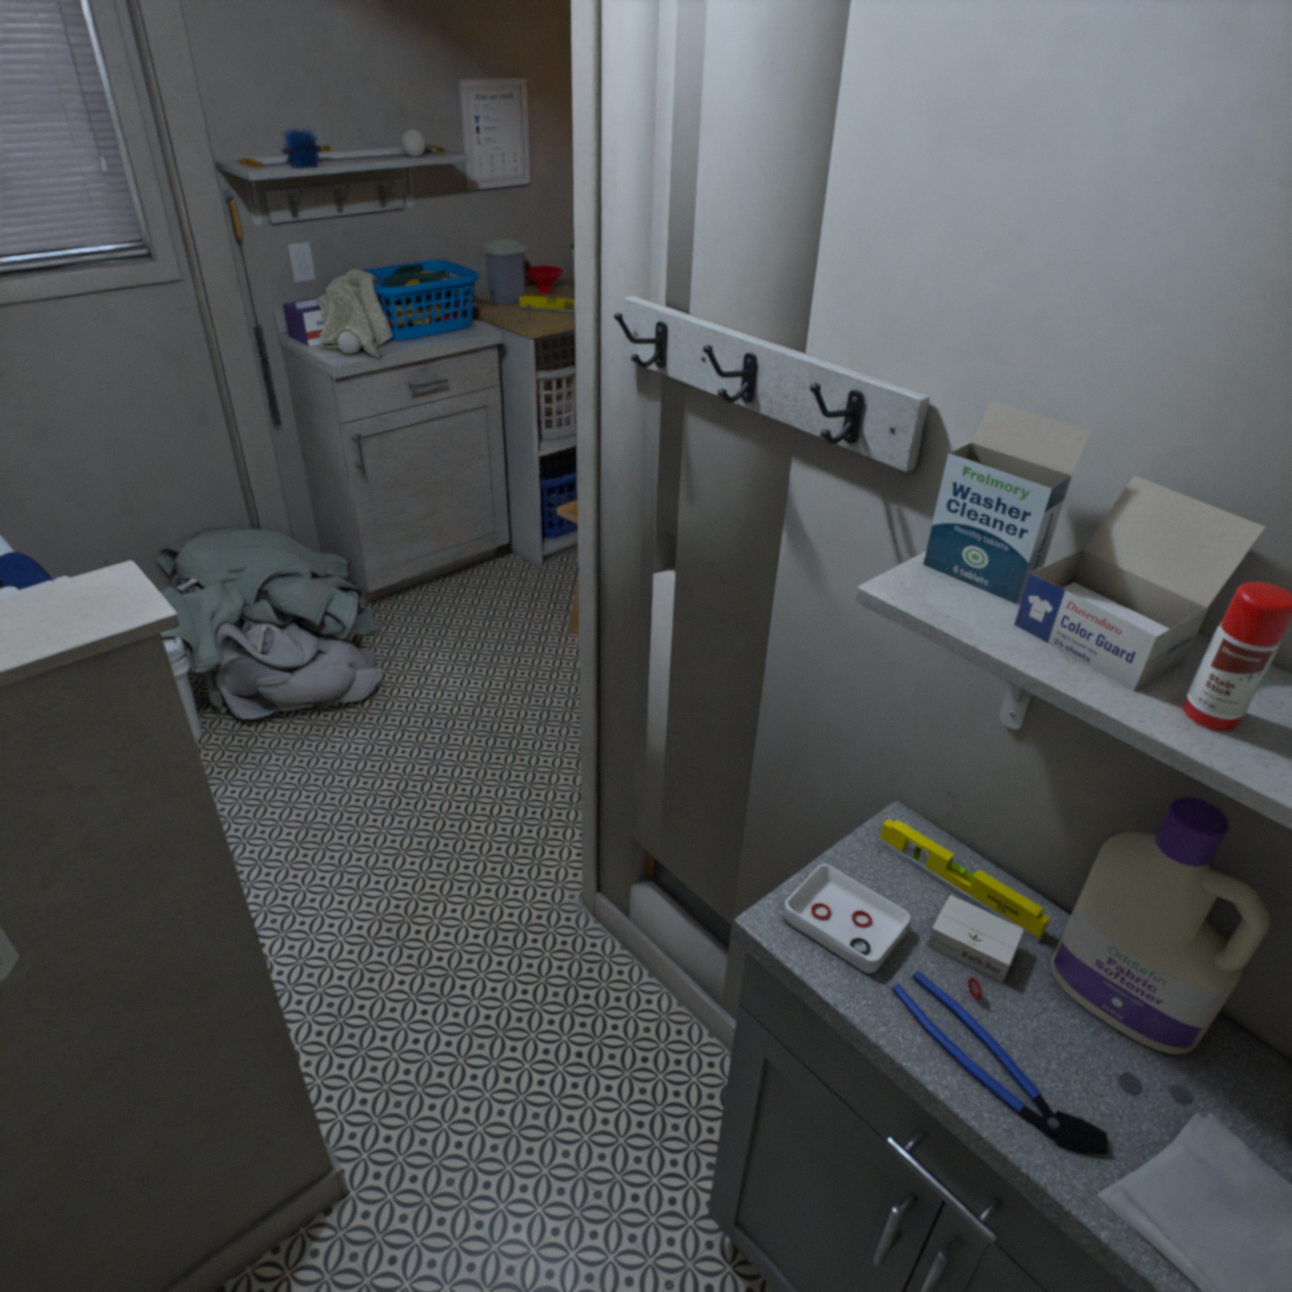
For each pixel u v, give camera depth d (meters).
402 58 2.905
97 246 2.661
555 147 3.384
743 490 1.364
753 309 1.226
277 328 3.005
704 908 1.979
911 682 1.254
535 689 3.009
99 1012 1.199
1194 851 0.925
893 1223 1.106
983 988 1.094
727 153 1.167
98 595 1.029
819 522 1.275
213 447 3.064
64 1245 1.343
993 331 0.990
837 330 1.139
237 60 2.622
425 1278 1.634
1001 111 0.904
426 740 2.792
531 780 2.664
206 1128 1.428
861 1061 1.111
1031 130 0.890
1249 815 0.972
